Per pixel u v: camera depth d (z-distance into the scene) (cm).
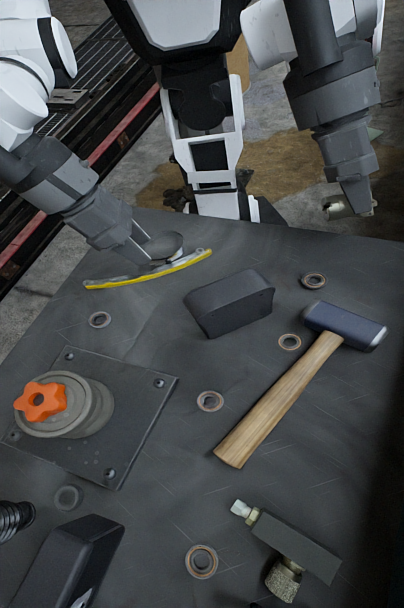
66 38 51.9
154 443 42.7
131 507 39.5
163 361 48.2
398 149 182.8
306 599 33.3
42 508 41.1
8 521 36.0
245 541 36.2
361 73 36.8
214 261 55.8
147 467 41.4
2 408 48.6
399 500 35.8
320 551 32.9
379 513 35.5
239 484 38.9
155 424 43.9
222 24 61.6
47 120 261.4
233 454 38.2
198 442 41.9
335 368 43.8
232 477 39.4
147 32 62.1
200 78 72.5
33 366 51.3
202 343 48.7
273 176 188.1
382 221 160.5
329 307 44.1
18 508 38.6
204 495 38.9
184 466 40.8
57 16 361.8
